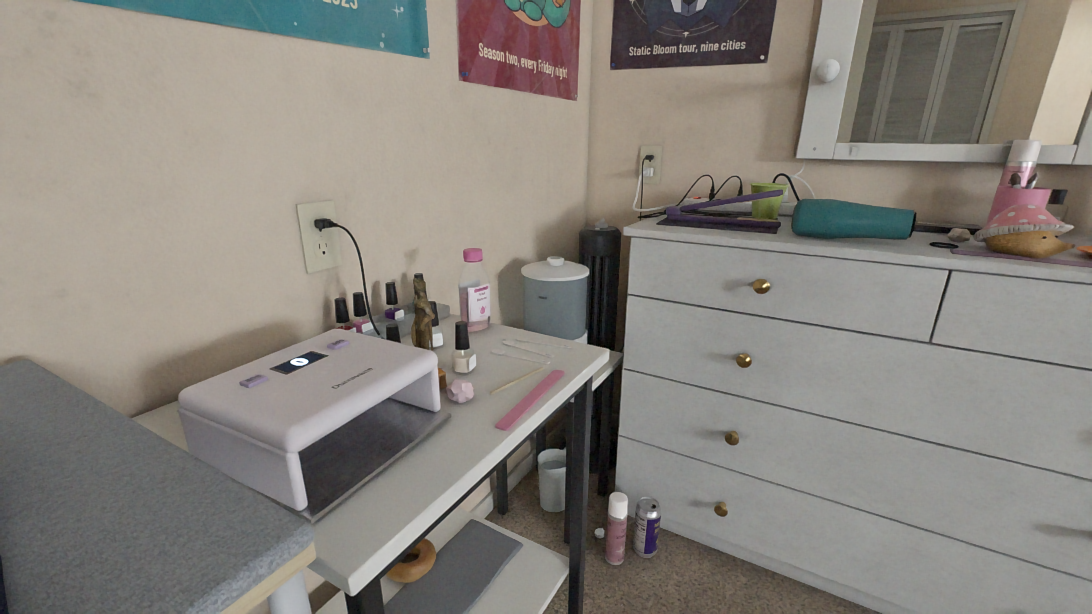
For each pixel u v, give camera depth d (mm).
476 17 1072
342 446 557
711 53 1383
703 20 1370
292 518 300
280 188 761
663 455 1300
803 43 1274
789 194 1388
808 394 1070
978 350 899
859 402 1023
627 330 1248
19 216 522
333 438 571
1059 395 859
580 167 1624
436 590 929
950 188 1209
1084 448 862
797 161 1355
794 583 1245
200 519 298
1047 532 924
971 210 1201
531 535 1391
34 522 295
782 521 1184
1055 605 951
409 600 908
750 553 1298
